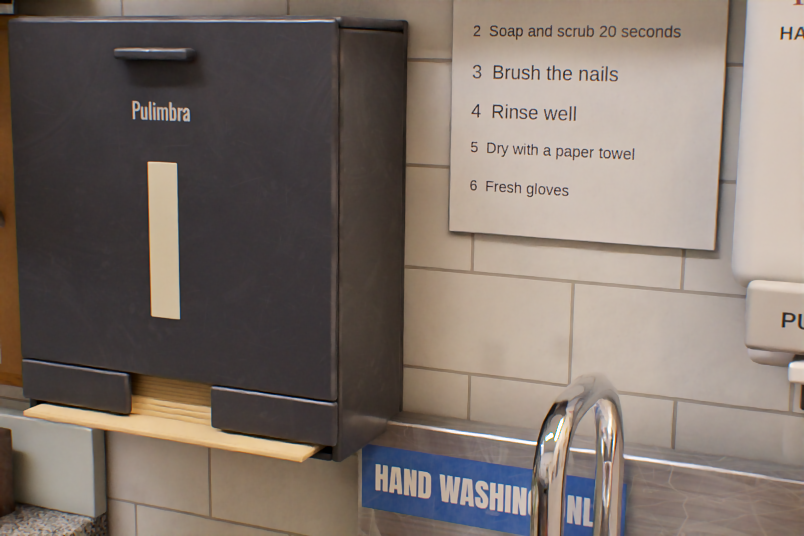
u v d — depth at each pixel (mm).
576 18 807
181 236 831
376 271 844
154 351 856
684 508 801
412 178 879
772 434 801
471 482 861
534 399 867
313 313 798
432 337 892
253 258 810
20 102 871
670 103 790
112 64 833
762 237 690
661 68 789
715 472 788
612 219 818
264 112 790
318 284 793
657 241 807
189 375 847
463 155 855
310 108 775
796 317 666
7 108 1000
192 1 932
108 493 1042
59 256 878
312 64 770
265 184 798
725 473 786
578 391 680
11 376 1045
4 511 1028
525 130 833
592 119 813
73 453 1025
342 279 796
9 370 1043
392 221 862
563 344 852
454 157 858
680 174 794
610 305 833
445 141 864
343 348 806
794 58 668
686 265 807
